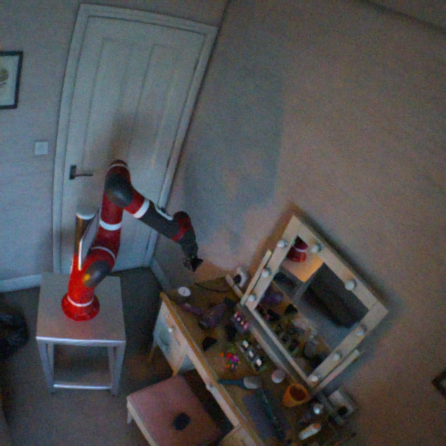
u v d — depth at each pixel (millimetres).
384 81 1141
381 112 1180
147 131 2139
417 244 1119
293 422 1380
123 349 1585
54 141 1798
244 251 1945
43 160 1828
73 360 2019
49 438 1511
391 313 1225
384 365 1249
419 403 1092
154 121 2120
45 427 1555
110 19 1519
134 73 1821
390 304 1228
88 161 2028
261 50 1652
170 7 1650
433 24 896
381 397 1253
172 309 1744
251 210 1862
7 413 1517
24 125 1619
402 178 1148
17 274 2205
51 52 1453
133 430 1769
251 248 1894
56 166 1890
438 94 966
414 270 1135
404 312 1175
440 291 1043
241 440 1385
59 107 1686
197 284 1936
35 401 1662
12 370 1753
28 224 2026
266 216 1773
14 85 1434
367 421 1308
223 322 1781
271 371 1603
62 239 2276
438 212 1037
